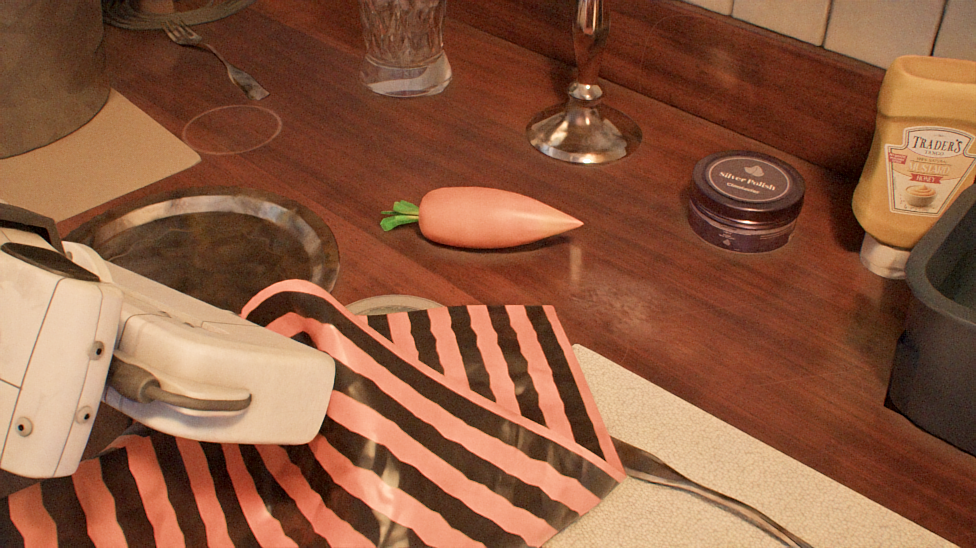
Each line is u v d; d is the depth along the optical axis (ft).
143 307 1.193
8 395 0.959
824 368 1.893
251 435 1.149
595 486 1.533
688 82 2.639
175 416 1.086
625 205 2.336
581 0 2.330
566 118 2.518
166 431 1.090
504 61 2.947
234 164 2.474
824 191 2.391
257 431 1.154
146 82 2.833
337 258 2.095
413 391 1.449
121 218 2.229
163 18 3.167
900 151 1.936
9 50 2.302
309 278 2.090
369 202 2.340
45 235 1.111
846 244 2.217
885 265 2.102
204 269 2.114
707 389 1.846
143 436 1.316
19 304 0.961
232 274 2.100
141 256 2.149
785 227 2.157
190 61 2.942
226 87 2.807
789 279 2.114
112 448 1.281
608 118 2.525
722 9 2.500
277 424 1.175
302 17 3.201
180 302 1.317
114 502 1.257
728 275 2.124
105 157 2.490
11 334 0.961
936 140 1.899
